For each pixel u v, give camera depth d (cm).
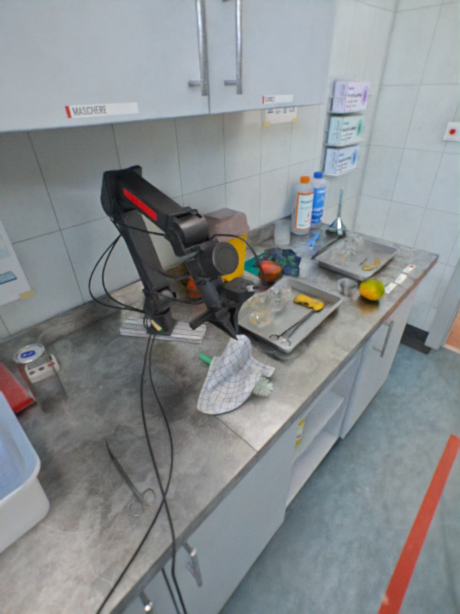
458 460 151.9
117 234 95.4
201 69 55.9
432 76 159.0
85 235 88.5
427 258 131.8
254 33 65.9
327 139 157.6
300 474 134.8
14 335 83.4
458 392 184.9
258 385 74.3
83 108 48.5
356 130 160.0
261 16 65.6
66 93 46.3
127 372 81.5
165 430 67.7
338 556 121.7
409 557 121.5
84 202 85.0
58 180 78.5
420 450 156.1
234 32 62.5
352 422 151.3
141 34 50.6
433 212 183.0
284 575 117.3
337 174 161.0
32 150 72.4
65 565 48.9
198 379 79.4
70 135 76.7
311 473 136.4
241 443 65.0
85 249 90.0
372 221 209.6
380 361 145.0
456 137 161.4
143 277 79.3
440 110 162.1
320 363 83.3
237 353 72.0
